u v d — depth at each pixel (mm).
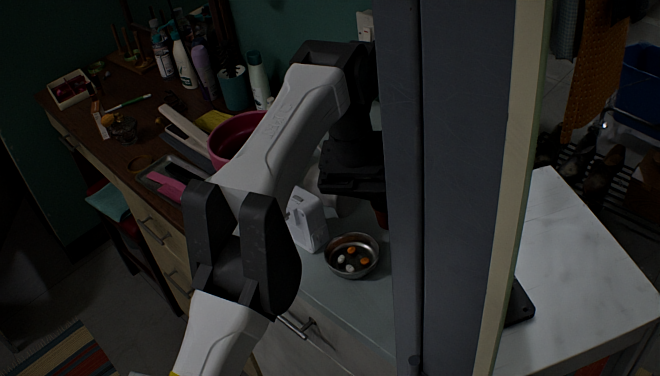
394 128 288
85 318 1849
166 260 1447
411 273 359
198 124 1337
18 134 1694
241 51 1413
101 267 2045
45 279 2027
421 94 264
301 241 797
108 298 1914
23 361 1714
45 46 1642
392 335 672
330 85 534
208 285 482
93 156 1444
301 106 516
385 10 244
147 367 1664
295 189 777
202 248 475
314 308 795
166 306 1857
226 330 454
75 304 1907
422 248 339
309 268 777
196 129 1227
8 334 1817
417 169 295
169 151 1275
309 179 838
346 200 827
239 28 1356
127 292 1928
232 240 499
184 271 1345
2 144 1854
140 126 1388
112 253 2100
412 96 264
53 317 1866
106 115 1272
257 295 467
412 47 246
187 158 1241
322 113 536
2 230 1776
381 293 726
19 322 1860
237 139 898
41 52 1640
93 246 2118
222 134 877
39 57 1642
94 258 2090
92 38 1762
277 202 443
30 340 1788
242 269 474
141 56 1649
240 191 457
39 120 1736
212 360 448
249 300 458
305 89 530
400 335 425
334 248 791
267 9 1221
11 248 2201
